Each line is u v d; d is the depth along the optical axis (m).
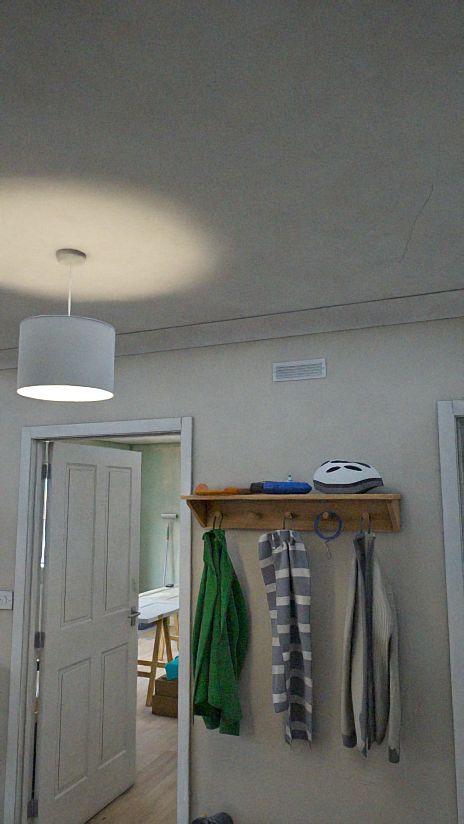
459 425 2.226
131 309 2.408
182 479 2.620
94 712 3.256
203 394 2.643
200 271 2.004
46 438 2.968
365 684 2.043
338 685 2.254
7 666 2.887
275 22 0.953
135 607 3.666
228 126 1.220
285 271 2.006
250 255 1.872
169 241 1.769
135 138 1.260
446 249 1.830
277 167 1.373
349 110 1.171
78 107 1.160
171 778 3.639
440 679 2.116
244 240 1.763
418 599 2.179
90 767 3.199
